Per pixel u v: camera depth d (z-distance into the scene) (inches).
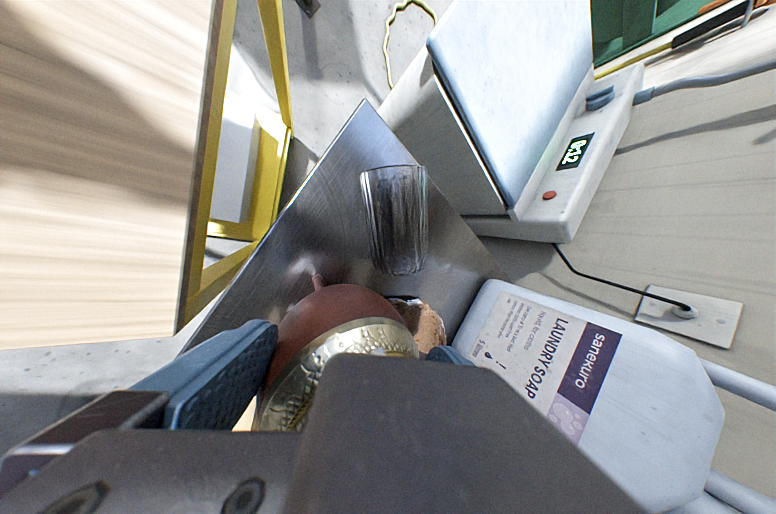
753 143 12.02
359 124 6.44
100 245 5.33
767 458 7.57
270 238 5.75
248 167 22.17
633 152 16.78
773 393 5.68
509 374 9.16
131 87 5.05
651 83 18.79
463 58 9.12
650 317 11.33
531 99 12.95
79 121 4.75
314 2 28.82
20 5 4.08
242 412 2.59
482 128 10.91
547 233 15.36
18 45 4.16
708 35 17.23
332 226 6.69
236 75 26.13
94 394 25.35
